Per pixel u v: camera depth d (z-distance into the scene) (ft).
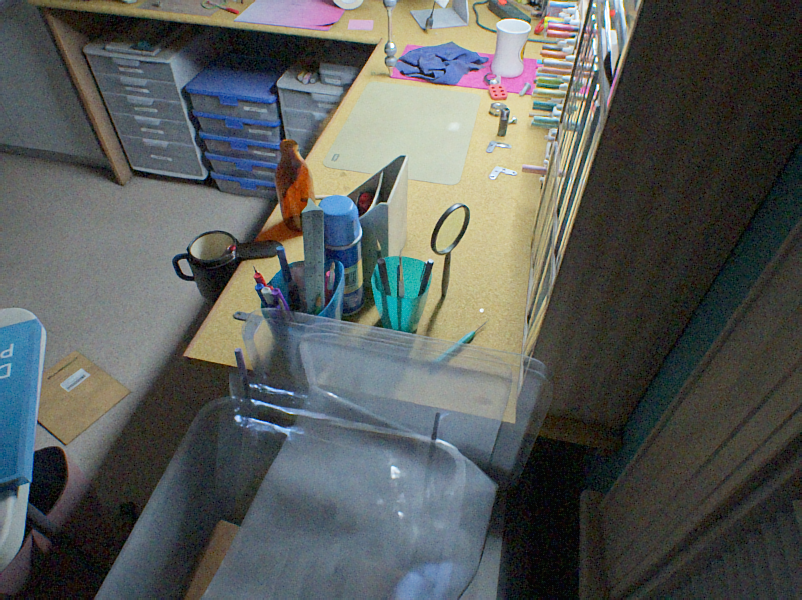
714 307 1.748
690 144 1.464
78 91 7.089
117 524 4.571
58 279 6.474
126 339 5.893
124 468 4.905
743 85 1.330
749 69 1.302
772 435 1.234
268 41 7.861
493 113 4.377
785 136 1.395
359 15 5.730
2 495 2.341
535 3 5.916
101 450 5.017
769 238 1.478
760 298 1.349
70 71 6.528
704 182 1.534
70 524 3.833
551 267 2.144
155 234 7.059
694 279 1.784
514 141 4.122
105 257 6.747
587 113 2.023
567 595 2.945
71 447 5.029
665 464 1.791
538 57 5.137
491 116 4.368
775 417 1.227
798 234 1.216
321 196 3.568
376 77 4.779
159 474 4.875
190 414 5.293
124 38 6.616
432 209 3.539
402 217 3.053
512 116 4.273
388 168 2.972
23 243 6.884
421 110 4.399
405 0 6.056
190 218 7.293
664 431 1.822
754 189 1.516
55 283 6.428
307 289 2.192
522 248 3.303
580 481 3.114
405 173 2.902
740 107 1.368
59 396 5.359
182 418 5.261
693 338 1.872
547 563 3.614
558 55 3.263
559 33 3.274
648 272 1.805
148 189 7.703
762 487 1.301
